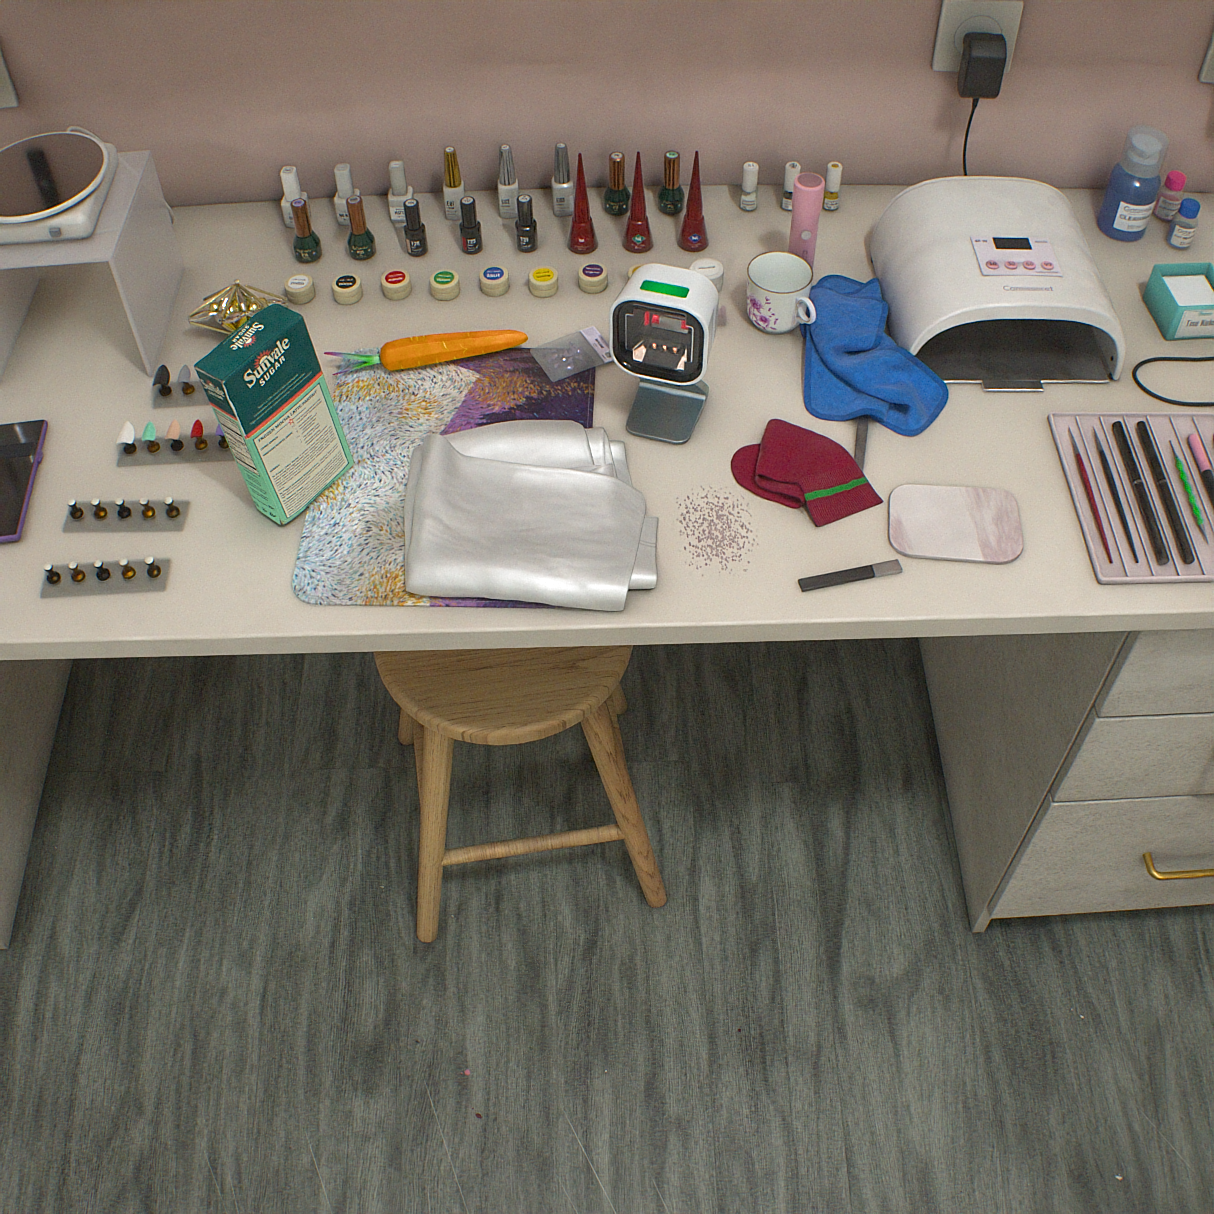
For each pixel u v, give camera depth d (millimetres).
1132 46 1308
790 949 1724
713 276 1318
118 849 1809
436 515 1122
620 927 1745
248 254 1383
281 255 1381
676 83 1346
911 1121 1585
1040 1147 1561
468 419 1228
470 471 1166
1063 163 1429
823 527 1153
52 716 1911
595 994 1689
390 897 1770
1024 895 1601
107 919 1746
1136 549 1134
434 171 1424
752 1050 1642
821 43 1310
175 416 1240
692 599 1107
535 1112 1598
